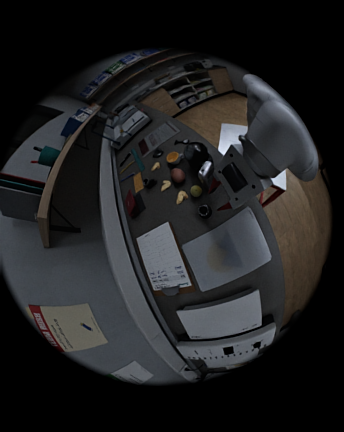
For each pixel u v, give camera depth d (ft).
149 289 1.609
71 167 1.409
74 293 0.703
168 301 1.384
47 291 0.431
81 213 1.332
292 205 1.946
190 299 1.213
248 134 0.258
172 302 1.346
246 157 0.354
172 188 1.609
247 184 0.436
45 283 0.465
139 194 1.970
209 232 1.243
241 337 0.417
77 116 1.115
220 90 2.963
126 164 2.411
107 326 0.699
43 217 0.386
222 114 3.725
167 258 1.495
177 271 1.384
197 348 0.597
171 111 4.986
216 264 1.126
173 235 1.497
